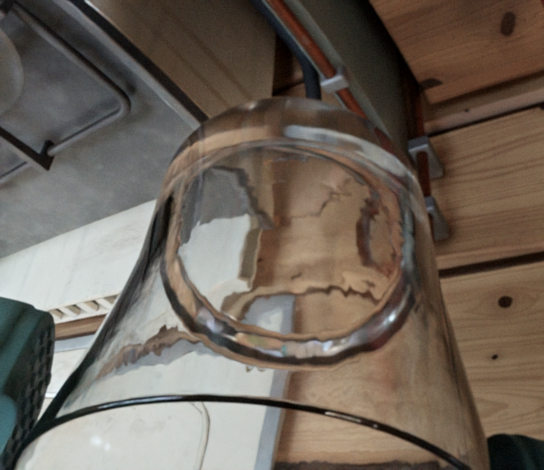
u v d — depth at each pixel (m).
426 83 0.364
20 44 0.423
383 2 0.322
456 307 0.326
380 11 0.330
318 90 0.444
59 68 0.435
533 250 0.293
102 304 0.570
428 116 0.398
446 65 0.341
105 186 0.561
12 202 0.641
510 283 0.296
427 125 0.399
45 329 0.099
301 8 0.311
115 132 0.484
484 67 0.324
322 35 0.322
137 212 0.567
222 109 0.461
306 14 0.313
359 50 0.363
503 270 0.304
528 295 0.283
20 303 0.099
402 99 0.417
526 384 0.266
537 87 0.313
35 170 0.573
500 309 0.297
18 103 0.489
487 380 0.289
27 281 0.684
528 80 0.322
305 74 0.451
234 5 0.513
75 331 0.693
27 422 0.102
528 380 0.265
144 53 0.410
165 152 0.486
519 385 0.269
